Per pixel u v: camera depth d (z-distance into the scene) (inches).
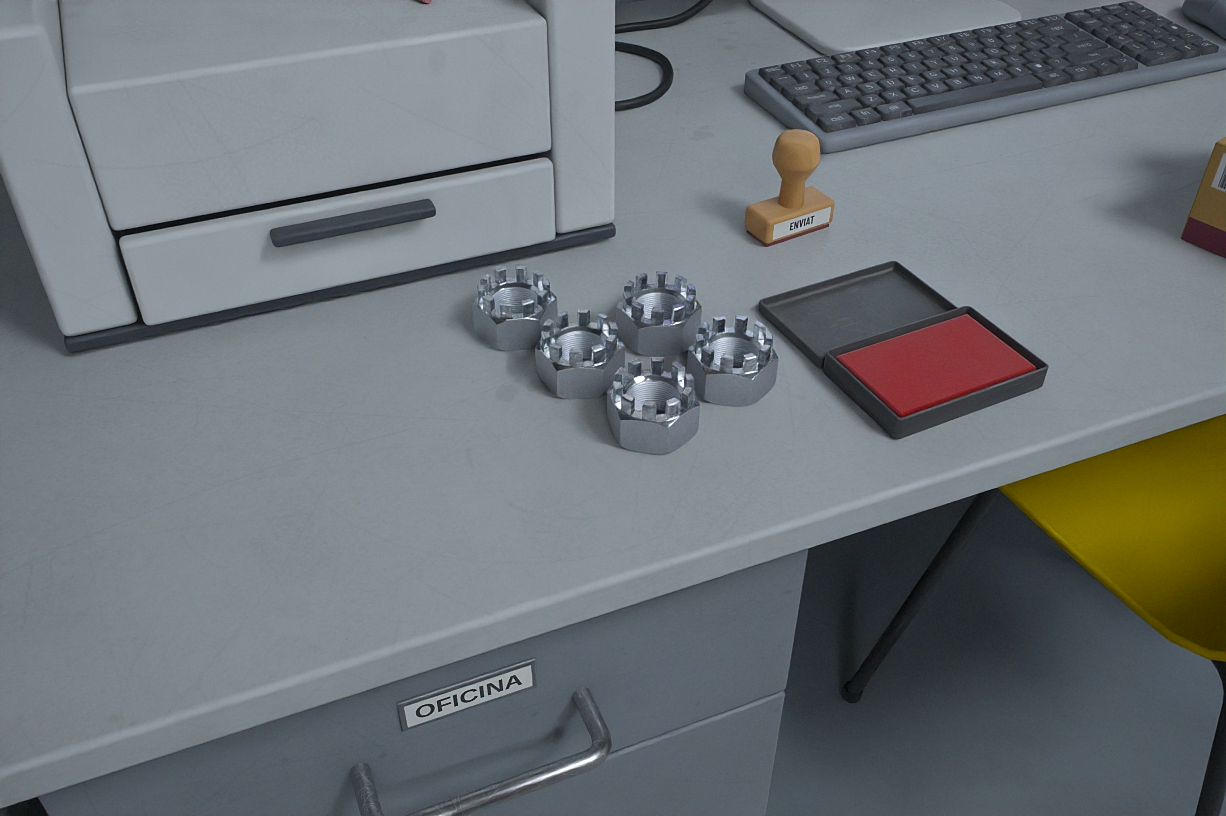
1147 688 54.74
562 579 21.44
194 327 27.84
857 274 29.30
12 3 23.19
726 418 25.16
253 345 27.26
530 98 27.39
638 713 26.65
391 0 27.28
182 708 19.15
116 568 21.63
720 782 30.21
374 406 25.46
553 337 25.99
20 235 31.24
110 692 19.40
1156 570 36.30
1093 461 40.72
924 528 63.14
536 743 25.73
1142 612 34.34
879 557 61.42
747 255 30.52
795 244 30.97
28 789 18.65
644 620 24.55
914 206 32.62
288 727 22.06
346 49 24.99
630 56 41.20
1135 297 28.97
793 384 26.12
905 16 43.09
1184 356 27.00
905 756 51.77
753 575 25.14
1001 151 35.35
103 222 25.15
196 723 19.28
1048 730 52.87
